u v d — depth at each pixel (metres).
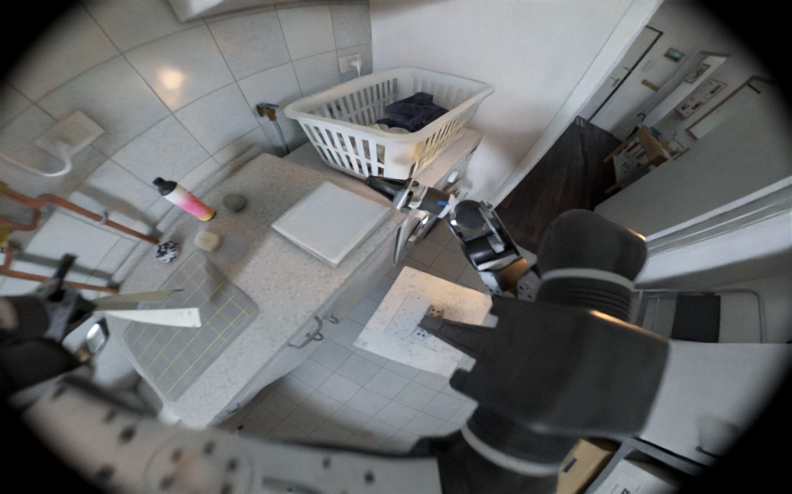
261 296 0.419
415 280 0.862
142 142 0.303
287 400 0.930
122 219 0.357
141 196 0.380
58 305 0.077
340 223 0.482
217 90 0.364
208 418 0.261
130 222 0.383
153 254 0.454
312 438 0.799
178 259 0.450
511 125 0.691
